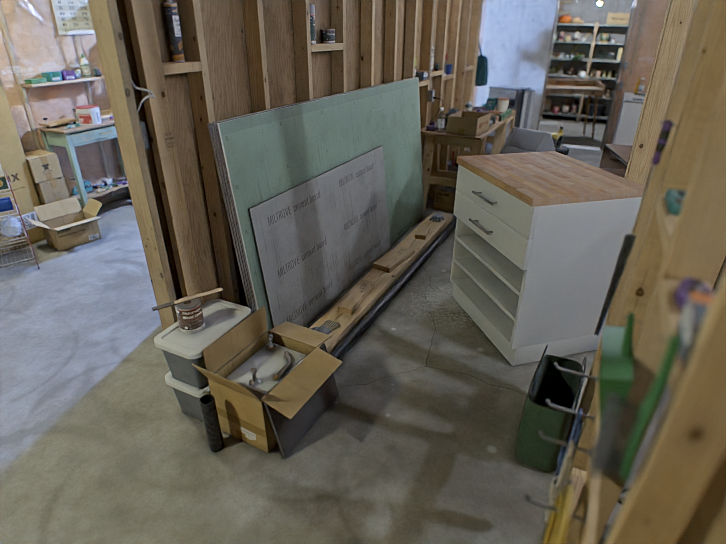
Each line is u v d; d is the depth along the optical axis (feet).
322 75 9.345
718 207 2.873
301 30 8.118
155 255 6.320
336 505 5.657
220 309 7.055
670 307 2.802
